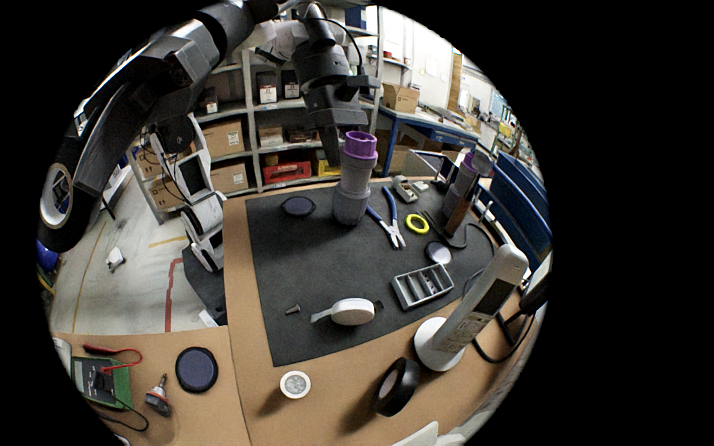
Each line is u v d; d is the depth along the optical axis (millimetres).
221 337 251
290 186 1989
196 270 1174
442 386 185
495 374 165
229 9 66
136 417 152
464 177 307
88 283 1260
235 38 97
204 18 61
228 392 204
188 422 169
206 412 183
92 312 1083
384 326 253
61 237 61
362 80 197
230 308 279
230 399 198
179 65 55
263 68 1305
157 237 1603
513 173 359
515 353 172
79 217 66
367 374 216
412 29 907
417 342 218
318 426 177
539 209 273
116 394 144
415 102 1240
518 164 426
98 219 1883
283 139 1595
